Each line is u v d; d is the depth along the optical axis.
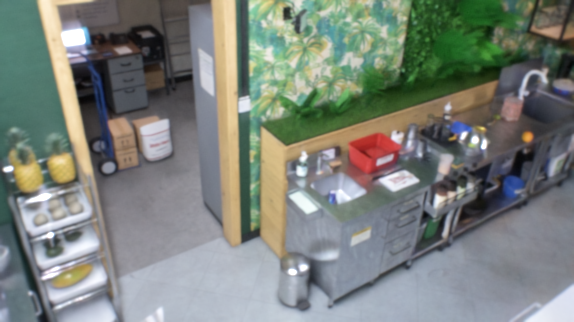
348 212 3.029
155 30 5.933
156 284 3.573
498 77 4.380
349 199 3.373
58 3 2.386
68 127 2.705
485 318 3.419
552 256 3.982
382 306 3.475
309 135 3.389
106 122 4.490
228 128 3.343
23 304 2.279
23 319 2.208
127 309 3.372
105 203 4.355
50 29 2.419
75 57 5.318
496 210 4.218
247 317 3.350
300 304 3.408
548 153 4.636
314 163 3.463
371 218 3.102
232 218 3.773
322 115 3.636
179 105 6.059
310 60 3.481
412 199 3.280
